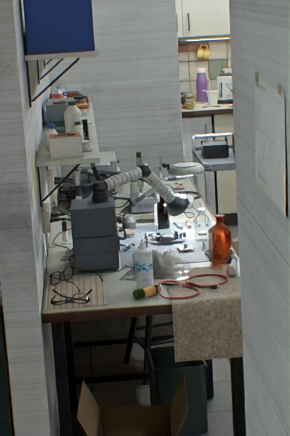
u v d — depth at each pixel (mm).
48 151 4054
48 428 3543
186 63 8126
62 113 4748
